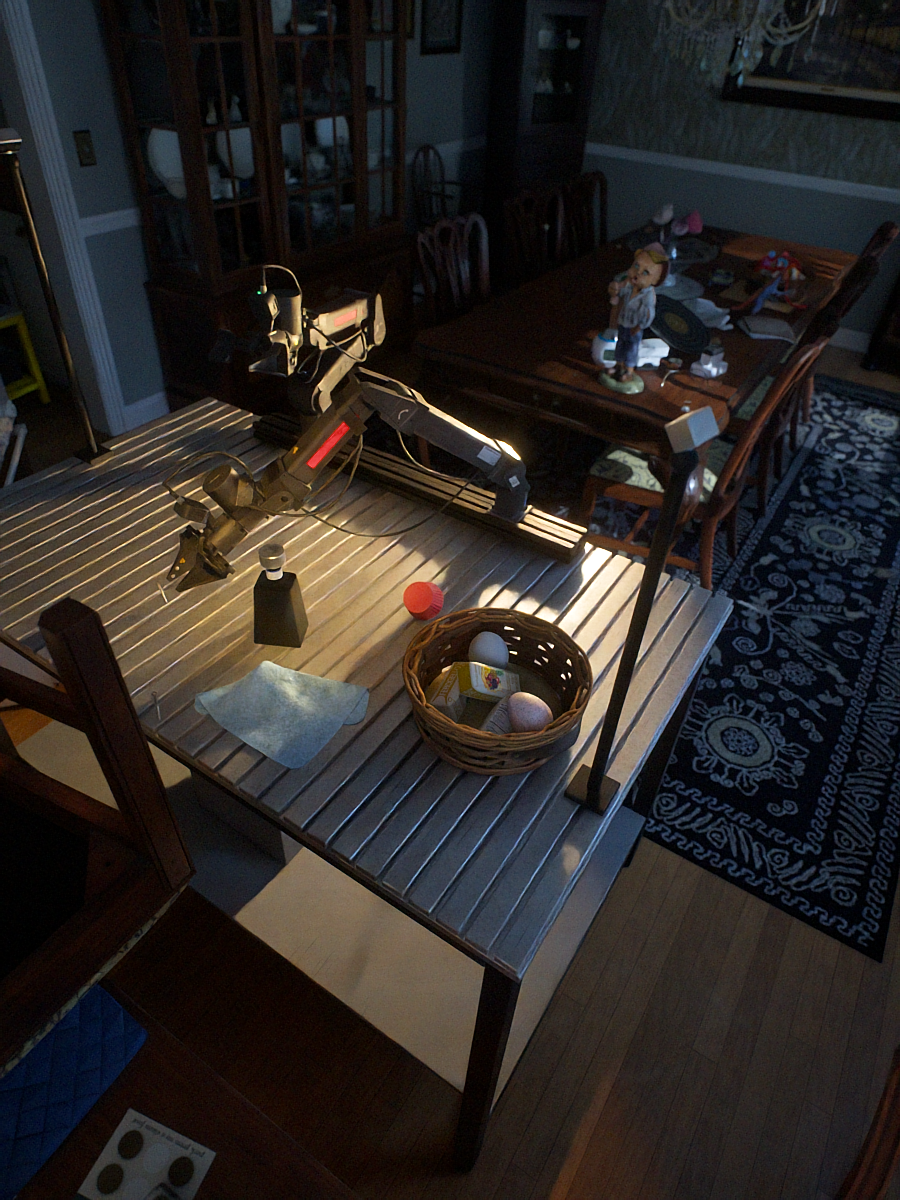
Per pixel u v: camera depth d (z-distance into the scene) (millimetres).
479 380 2582
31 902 895
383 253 3980
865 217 4542
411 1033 1405
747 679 2500
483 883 946
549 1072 1574
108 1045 843
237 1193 759
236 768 1063
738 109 4609
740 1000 1706
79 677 686
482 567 1453
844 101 4291
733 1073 1590
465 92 4808
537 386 2430
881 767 2241
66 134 2873
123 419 3554
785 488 3486
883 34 4070
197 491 1620
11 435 2141
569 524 1511
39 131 2783
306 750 1090
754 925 1845
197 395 3586
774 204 4763
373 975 1483
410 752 1110
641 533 3139
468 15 4553
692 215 3085
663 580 1450
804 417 4023
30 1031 782
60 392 3885
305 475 1301
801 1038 1650
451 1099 1528
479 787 1058
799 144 4534
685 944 1800
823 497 3440
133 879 853
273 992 1670
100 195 3073
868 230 4567
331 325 1616
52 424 3619
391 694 1186
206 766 1066
